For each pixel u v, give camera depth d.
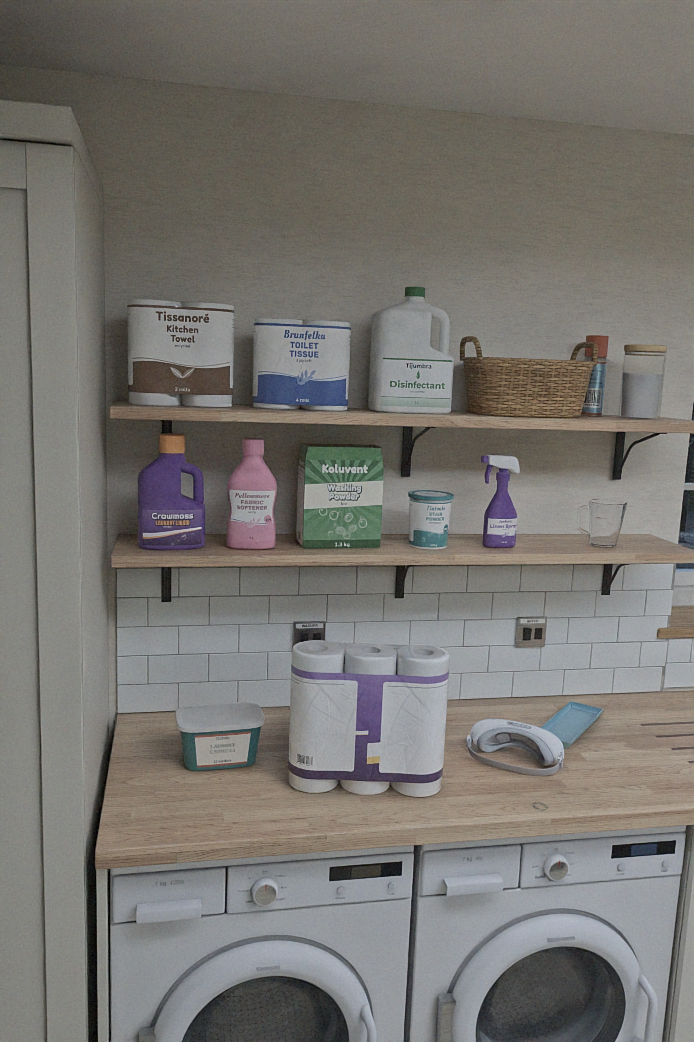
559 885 1.815
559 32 1.551
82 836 1.562
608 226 2.171
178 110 1.928
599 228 2.167
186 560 1.866
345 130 2.005
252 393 1.946
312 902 1.702
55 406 1.419
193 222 1.976
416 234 2.080
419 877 1.749
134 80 1.899
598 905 1.841
